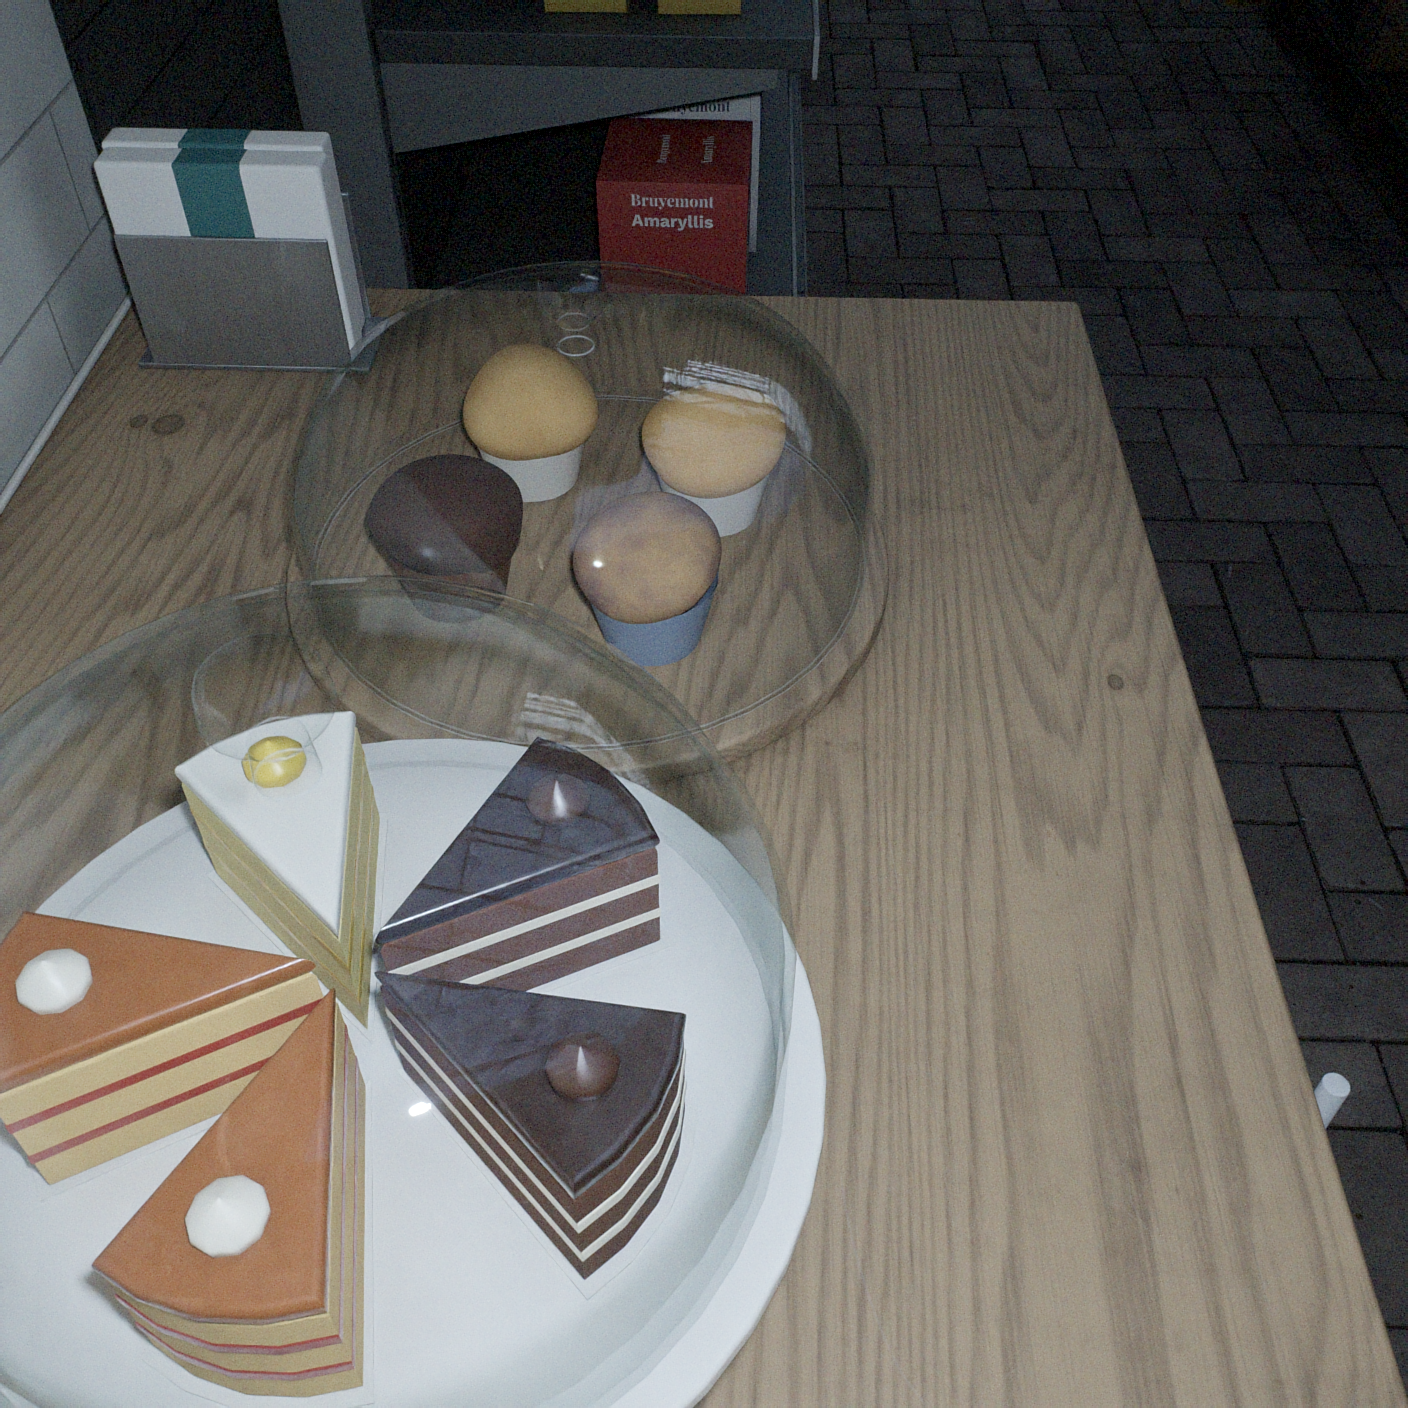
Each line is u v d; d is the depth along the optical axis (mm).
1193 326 2638
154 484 764
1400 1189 1451
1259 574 2134
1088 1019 530
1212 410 2447
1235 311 2685
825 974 544
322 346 829
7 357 756
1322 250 2844
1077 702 648
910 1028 527
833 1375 440
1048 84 3434
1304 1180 485
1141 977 543
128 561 718
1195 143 3194
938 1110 503
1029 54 3563
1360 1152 1479
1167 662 667
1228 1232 472
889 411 814
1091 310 2681
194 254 790
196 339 829
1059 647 674
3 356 752
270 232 785
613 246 1404
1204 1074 514
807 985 441
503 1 1272
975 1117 502
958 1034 525
